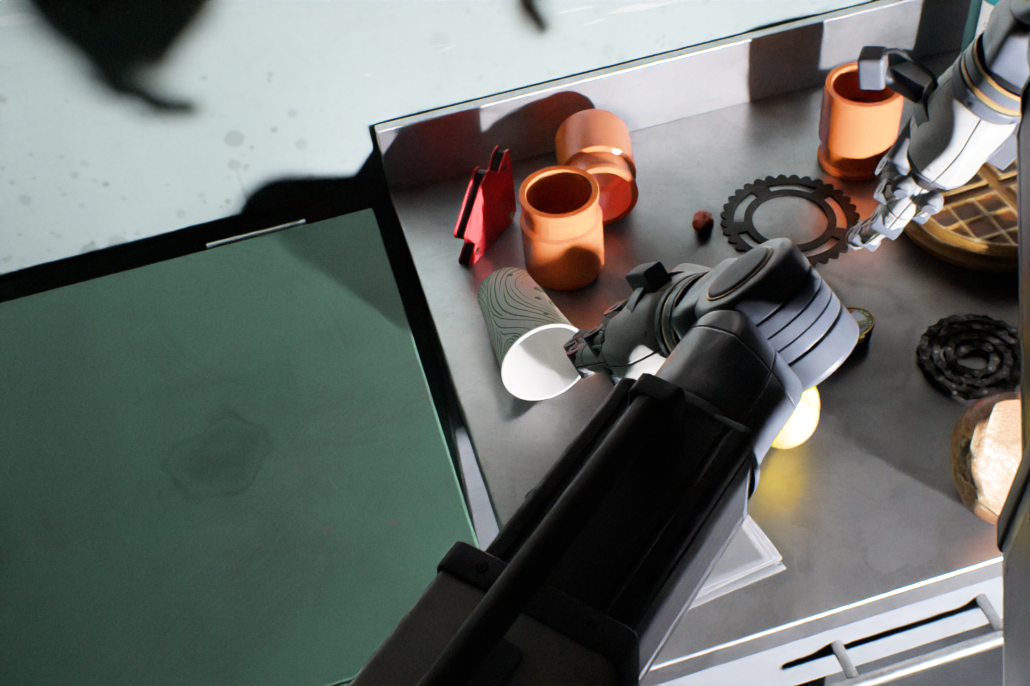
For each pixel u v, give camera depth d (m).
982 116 0.785
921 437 0.990
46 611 0.929
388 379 1.057
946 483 0.958
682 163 1.244
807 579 0.912
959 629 1.024
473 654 0.435
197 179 1.190
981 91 0.776
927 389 1.022
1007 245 1.071
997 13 0.763
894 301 1.092
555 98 1.225
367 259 1.162
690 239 1.168
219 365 1.085
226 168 1.190
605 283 1.138
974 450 0.889
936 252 1.115
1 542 0.976
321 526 0.960
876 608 0.909
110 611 0.924
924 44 1.314
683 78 1.254
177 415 1.050
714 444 0.539
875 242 0.898
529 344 1.091
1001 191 1.125
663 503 0.518
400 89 1.183
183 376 1.080
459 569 0.491
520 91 1.216
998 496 0.887
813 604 0.897
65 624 0.920
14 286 1.218
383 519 0.959
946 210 1.109
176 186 1.189
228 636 0.901
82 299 1.158
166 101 1.120
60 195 1.159
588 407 1.040
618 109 1.258
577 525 0.473
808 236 1.157
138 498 0.994
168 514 0.980
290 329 1.108
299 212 1.254
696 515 0.514
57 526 0.982
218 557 0.948
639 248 1.166
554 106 1.232
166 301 1.147
